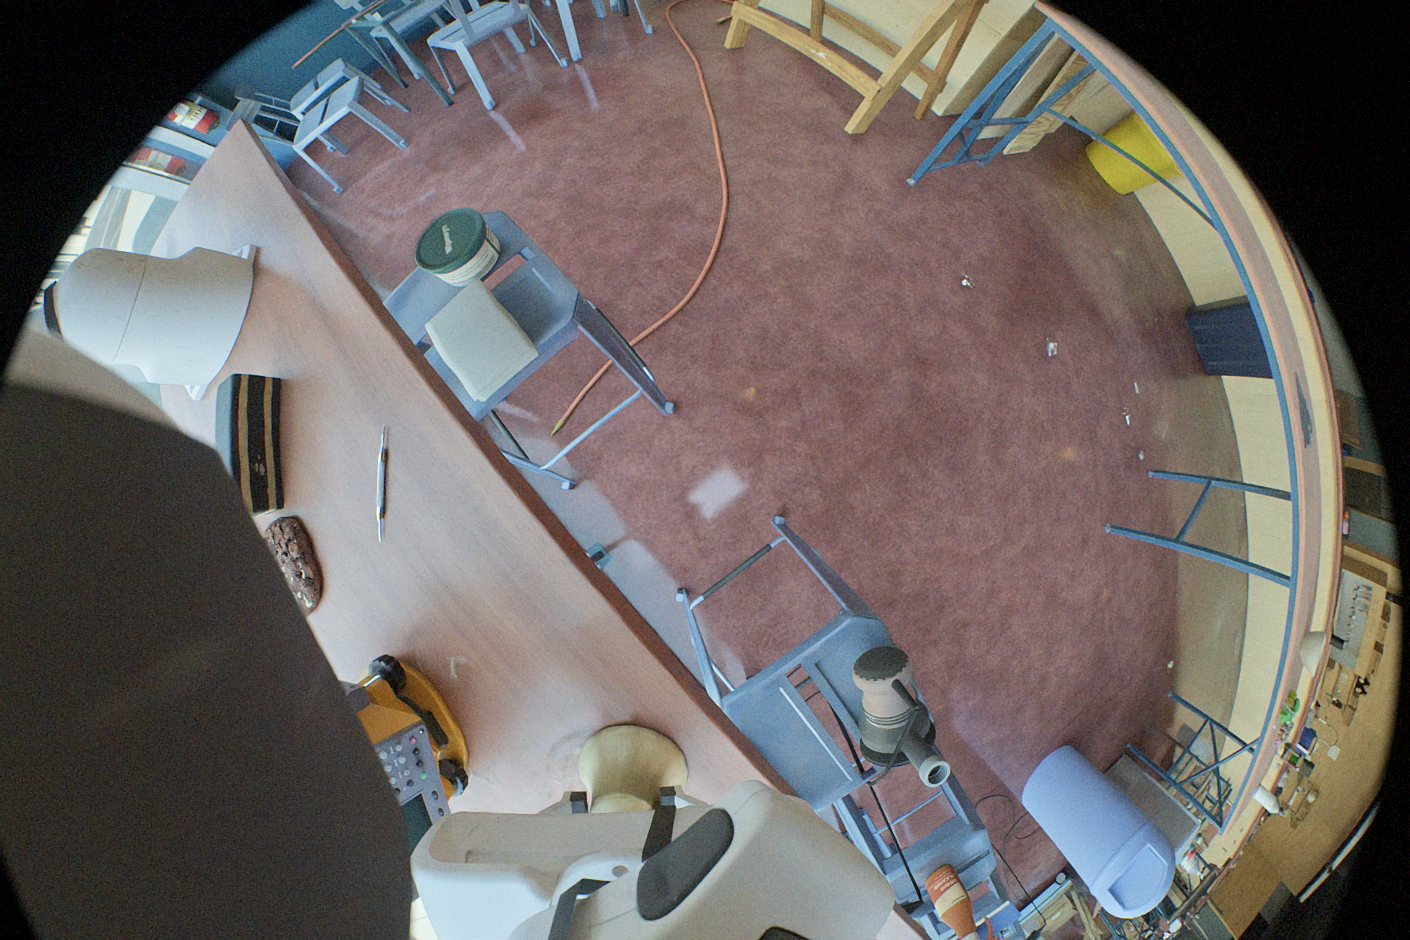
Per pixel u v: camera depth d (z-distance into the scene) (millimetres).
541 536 239
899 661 492
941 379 1070
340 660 274
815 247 946
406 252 927
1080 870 1069
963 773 1578
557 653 263
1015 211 729
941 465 1170
